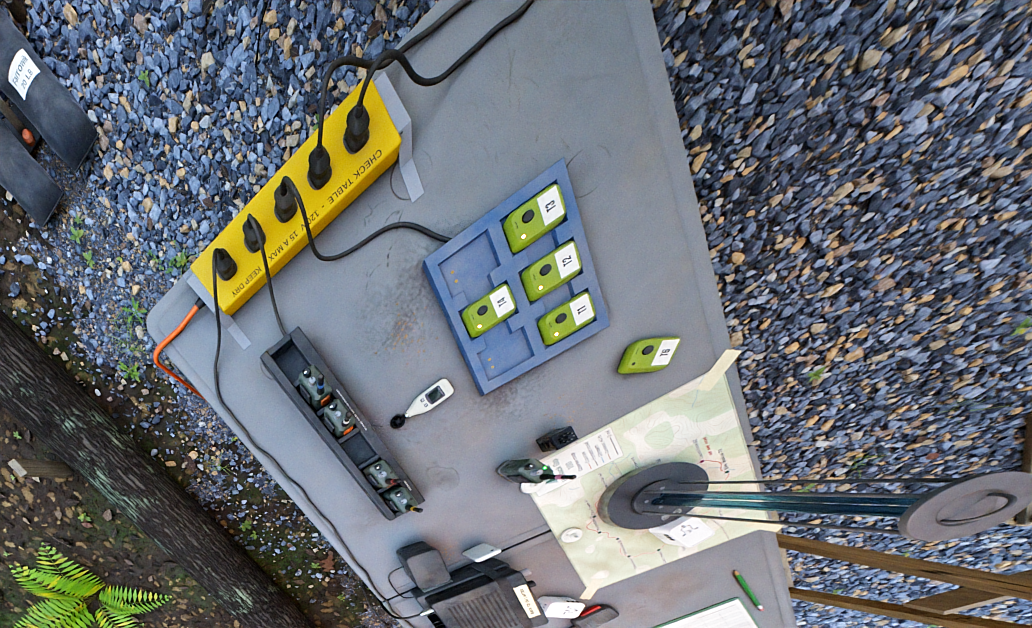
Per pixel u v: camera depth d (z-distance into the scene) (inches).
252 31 33.49
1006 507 13.24
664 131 18.52
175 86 35.66
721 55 31.16
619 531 30.10
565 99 18.32
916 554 52.08
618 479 27.70
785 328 40.49
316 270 23.13
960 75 30.37
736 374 23.62
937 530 14.53
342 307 24.02
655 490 25.90
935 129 32.07
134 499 50.89
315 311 24.31
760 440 46.49
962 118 31.62
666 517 27.88
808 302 39.12
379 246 22.16
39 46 35.22
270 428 28.81
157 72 35.32
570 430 24.89
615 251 21.11
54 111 35.60
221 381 27.33
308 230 20.05
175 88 35.77
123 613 71.65
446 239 21.40
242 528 59.63
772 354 41.70
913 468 46.36
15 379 44.15
